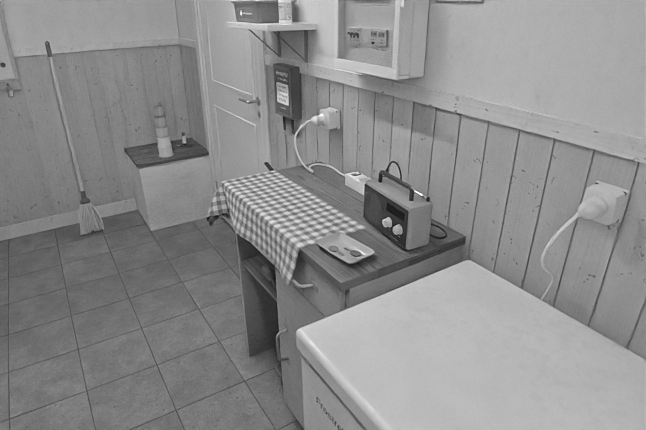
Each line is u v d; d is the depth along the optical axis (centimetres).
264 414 177.5
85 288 254.7
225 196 169.6
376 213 131.0
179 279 263.8
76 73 295.0
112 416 175.2
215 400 183.6
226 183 167.0
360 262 117.6
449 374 83.5
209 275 267.9
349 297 114.0
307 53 181.0
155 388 188.8
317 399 95.0
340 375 83.7
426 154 138.5
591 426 72.3
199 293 251.4
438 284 110.2
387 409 76.4
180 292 252.1
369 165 164.7
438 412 75.7
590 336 92.4
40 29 274.7
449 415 75.1
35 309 236.4
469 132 122.4
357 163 170.9
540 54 99.7
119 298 246.4
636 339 95.8
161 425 172.0
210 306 240.8
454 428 72.7
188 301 244.6
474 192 126.0
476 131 120.3
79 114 305.2
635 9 81.2
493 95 113.1
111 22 295.2
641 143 85.3
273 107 219.8
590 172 96.4
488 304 102.9
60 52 284.6
